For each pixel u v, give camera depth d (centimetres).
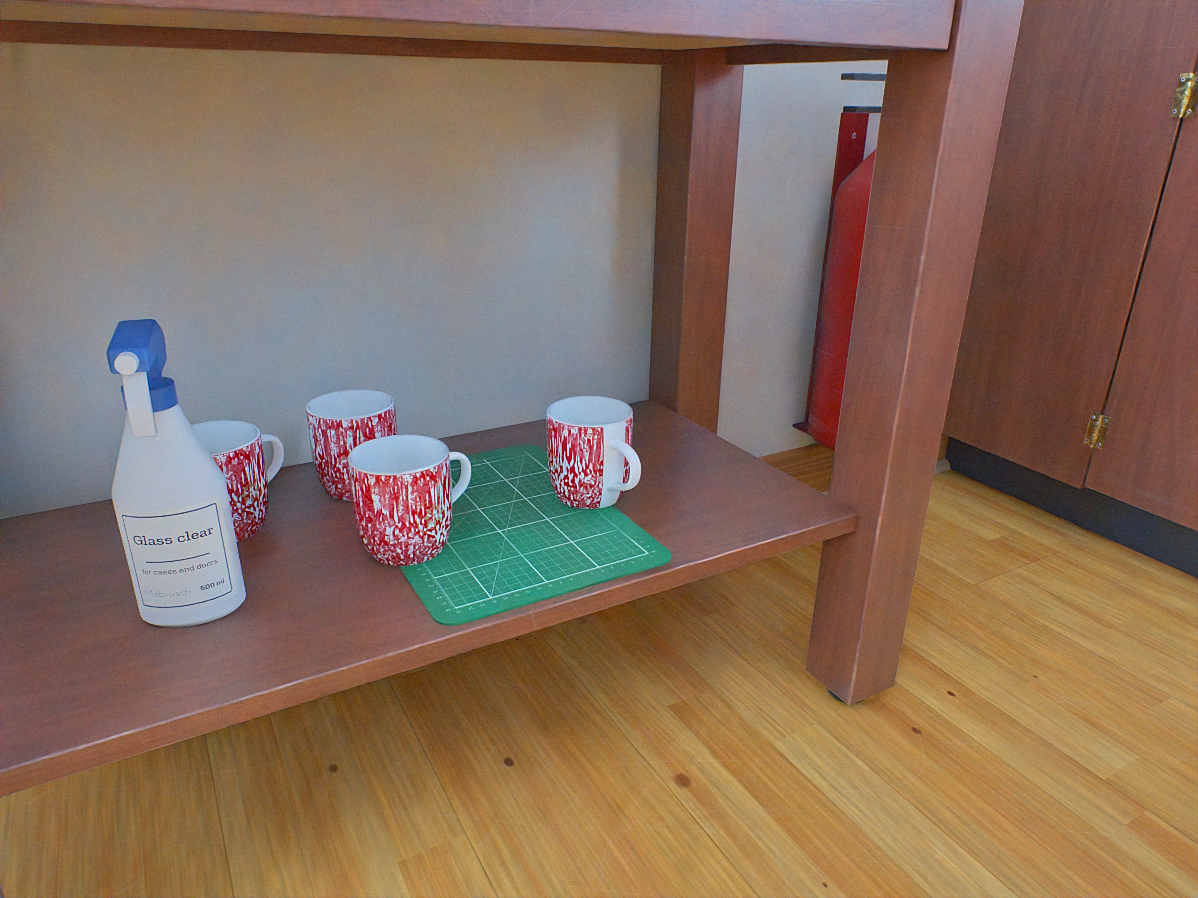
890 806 78.6
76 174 74.1
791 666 97.8
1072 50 112.1
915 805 78.8
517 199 95.3
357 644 61.5
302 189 83.8
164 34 70.5
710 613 107.6
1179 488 110.3
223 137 78.8
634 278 106.9
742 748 85.4
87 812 76.8
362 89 83.3
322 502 82.7
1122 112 108.0
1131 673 97.4
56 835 74.4
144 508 58.8
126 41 69.4
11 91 69.9
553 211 98.1
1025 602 110.9
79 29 67.6
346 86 82.4
